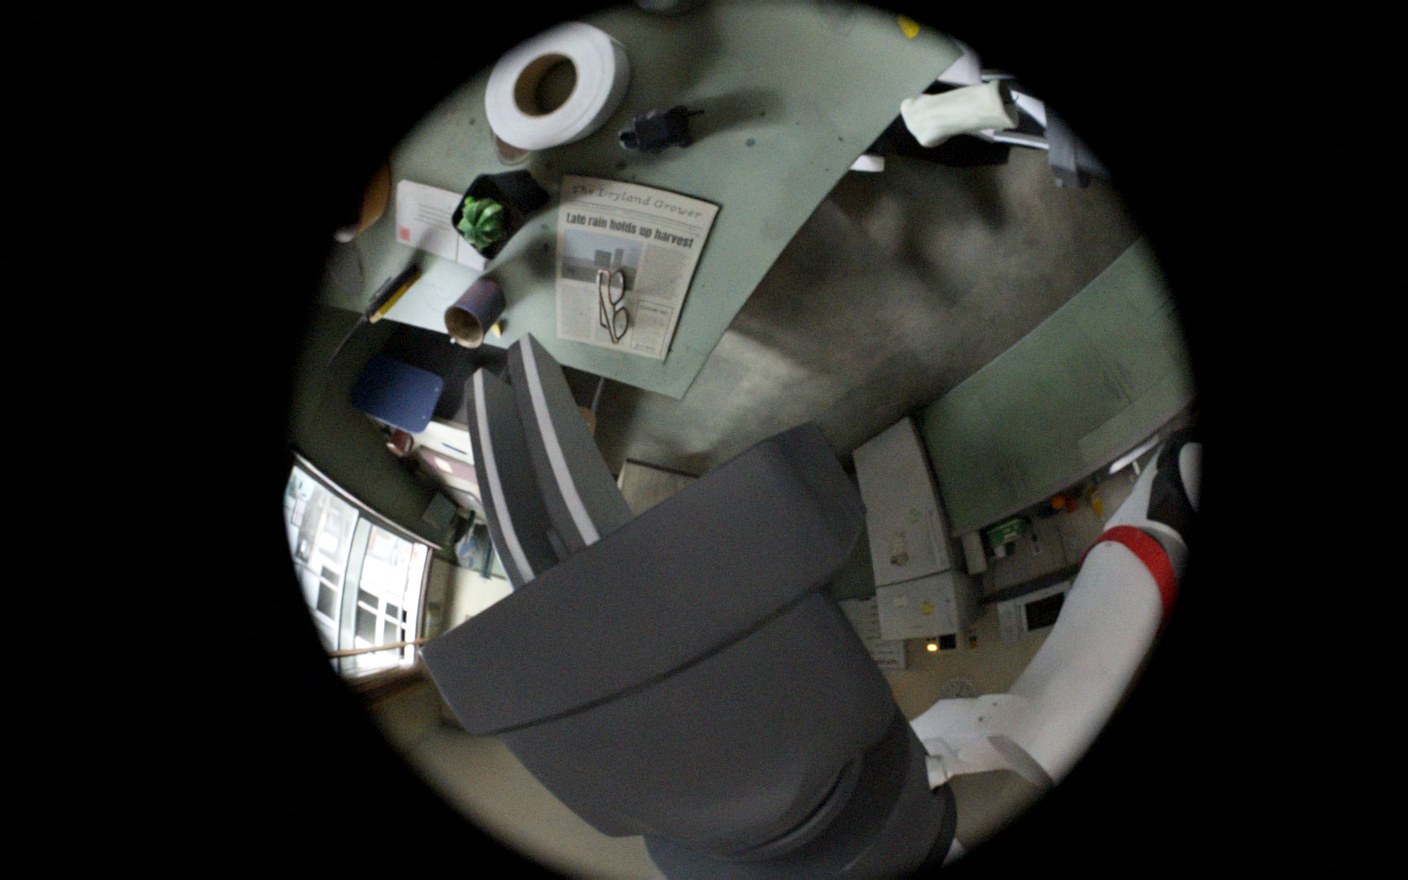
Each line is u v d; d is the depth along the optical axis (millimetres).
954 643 1236
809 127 195
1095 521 866
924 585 1388
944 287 1021
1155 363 373
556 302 382
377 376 433
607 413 1812
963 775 651
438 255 241
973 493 1319
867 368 1512
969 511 1315
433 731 582
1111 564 64
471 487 1071
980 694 1124
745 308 1207
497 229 188
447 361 721
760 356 1455
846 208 795
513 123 114
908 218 785
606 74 101
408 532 847
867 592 2356
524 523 52
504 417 64
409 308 294
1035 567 1170
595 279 360
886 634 1481
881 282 1055
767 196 278
